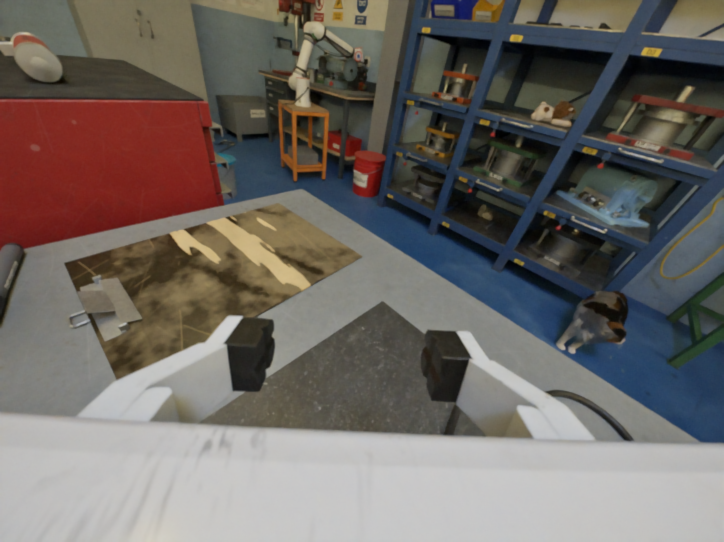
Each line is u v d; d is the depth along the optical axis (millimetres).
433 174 2157
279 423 224
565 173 1839
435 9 1614
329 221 508
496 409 71
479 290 1695
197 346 72
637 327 1627
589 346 1444
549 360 319
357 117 3021
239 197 2225
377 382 266
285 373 260
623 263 1838
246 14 3184
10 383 218
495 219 2118
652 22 1348
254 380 79
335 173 2991
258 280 352
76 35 2396
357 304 348
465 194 2400
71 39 2388
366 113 2913
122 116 446
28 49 416
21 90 391
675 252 1638
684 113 1146
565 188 1812
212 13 2968
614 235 1351
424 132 2523
